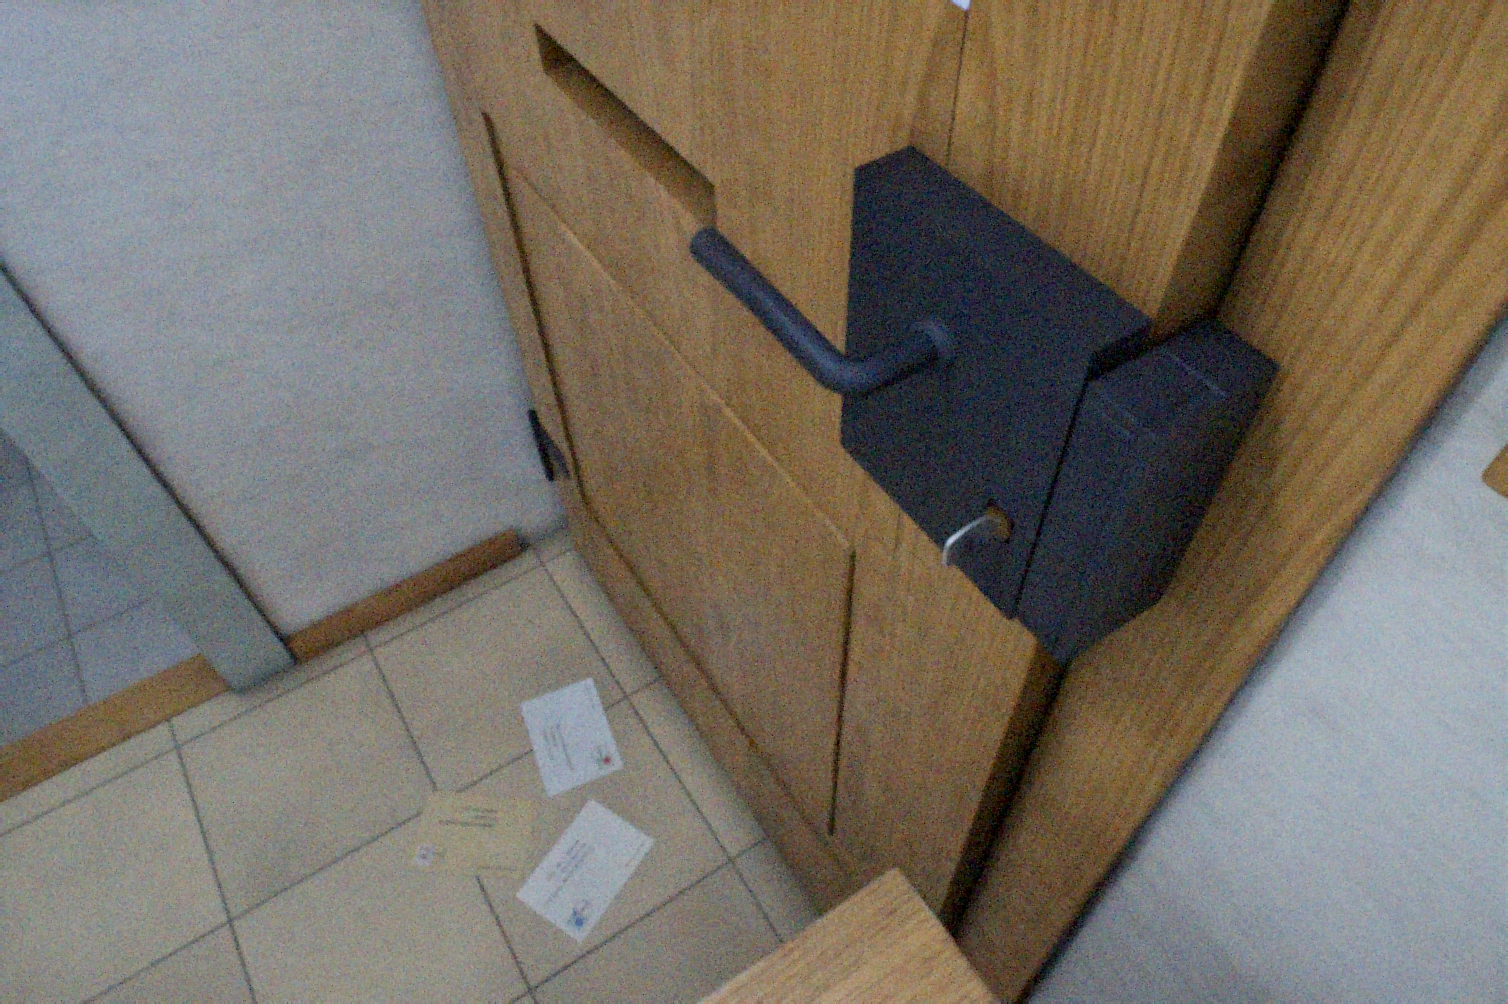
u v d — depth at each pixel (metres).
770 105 0.515
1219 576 0.430
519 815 1.427
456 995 1.282
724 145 0.578
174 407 1.202
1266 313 0.351
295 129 1.070
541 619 1.632
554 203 0.938
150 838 1.421
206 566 1.366
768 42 0.490
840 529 0.702
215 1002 1.284
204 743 1.510
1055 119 0.353
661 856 1.386
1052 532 0.411
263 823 1.430
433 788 1.456
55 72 0.921
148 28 0.939
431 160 1.176
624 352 0.942
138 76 0.959
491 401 1.469
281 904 1.359
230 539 1.374
